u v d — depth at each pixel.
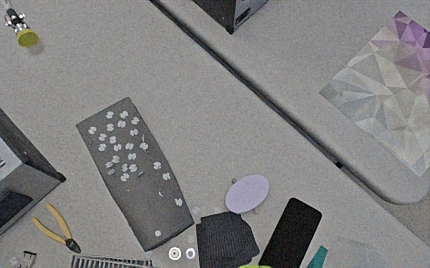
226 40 0.886
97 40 0.882
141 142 0.750
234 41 0.885
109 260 0.682
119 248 0.730
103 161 0.736
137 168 0.721
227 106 0.830
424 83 0.852
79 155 0.791
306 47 0.881
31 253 0.717
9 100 0.830
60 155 0.790
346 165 0.810
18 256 0.724
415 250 0.734
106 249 0.729
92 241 0.734
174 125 0.814
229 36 0.889
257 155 0.794
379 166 0.789
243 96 0.838
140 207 0.683
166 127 0.813
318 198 0.765
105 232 0.740
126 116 0.782
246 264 0.710
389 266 0.724
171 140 0.803
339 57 0.873
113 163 0.731
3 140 0.615
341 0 0.926
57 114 0.820
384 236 0.742
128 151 0.741
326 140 0.808
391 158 0.794
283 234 0.730
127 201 0.692
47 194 0.763
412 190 0.772
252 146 0.800
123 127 0.771
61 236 0.737
